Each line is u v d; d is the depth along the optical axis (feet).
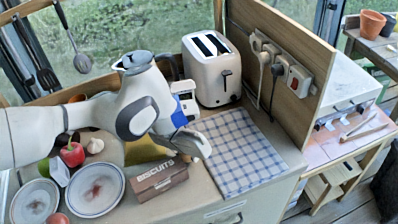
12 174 2.752
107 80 3.305
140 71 1.720
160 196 2.317
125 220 2.203
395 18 3.680
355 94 2.856
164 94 1.863
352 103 2.850
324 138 2.989
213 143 2.600
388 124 2.955
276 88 2.520
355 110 3.096
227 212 2.631
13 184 2.647
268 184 2.307
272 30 2.191
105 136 2.923
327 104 2.806
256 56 2.702
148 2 9.001
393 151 3.745
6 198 2.539
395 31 3.783
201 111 2.963
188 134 2.082
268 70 2.553
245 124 2.710
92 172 2.575
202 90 2.776
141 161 2.595
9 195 2.550
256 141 2.543
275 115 2.737
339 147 2.863
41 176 2.667
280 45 2.160
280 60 2.067
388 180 4.036
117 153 2.727
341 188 4.539
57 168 2.339
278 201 2.894
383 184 4.224
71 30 9.132
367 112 3.161
